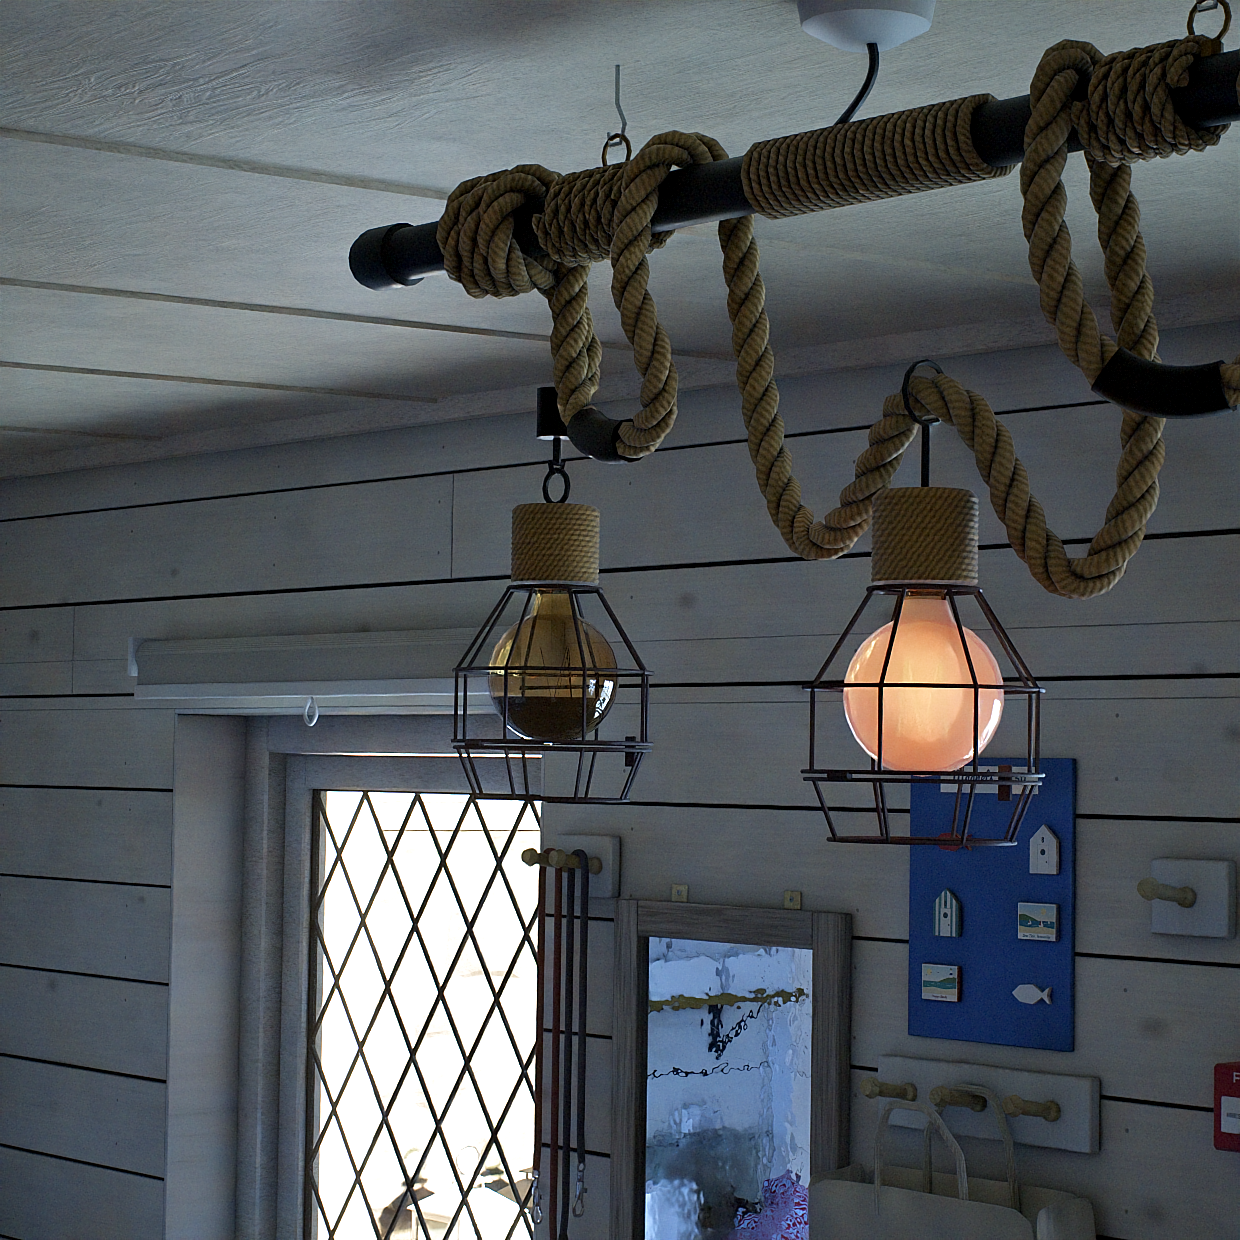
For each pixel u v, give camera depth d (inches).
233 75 77.63
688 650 143.04
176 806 177.09
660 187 74.13
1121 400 63.26
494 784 164.13
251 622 171.77
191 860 177.70
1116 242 65.43
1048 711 125.60
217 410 162.73
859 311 124.25
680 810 142.93
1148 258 110.20
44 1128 186.87
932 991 129.16
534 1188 146.69
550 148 87.95
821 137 69.65
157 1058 177.26
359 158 89.33
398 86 79.13
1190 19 62.47
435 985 168.54
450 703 157.07
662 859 143.76
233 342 133.14
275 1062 178.70
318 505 167.16
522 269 78.49
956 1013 128.37
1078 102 63.28
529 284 79.00
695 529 143.04
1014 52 75.54
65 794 186.77
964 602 129.55
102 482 185.05
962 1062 128.41
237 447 172.57
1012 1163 124.05
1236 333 119.00
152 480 180.61
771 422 74.32
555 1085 146.01
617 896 145.82
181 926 177.10
